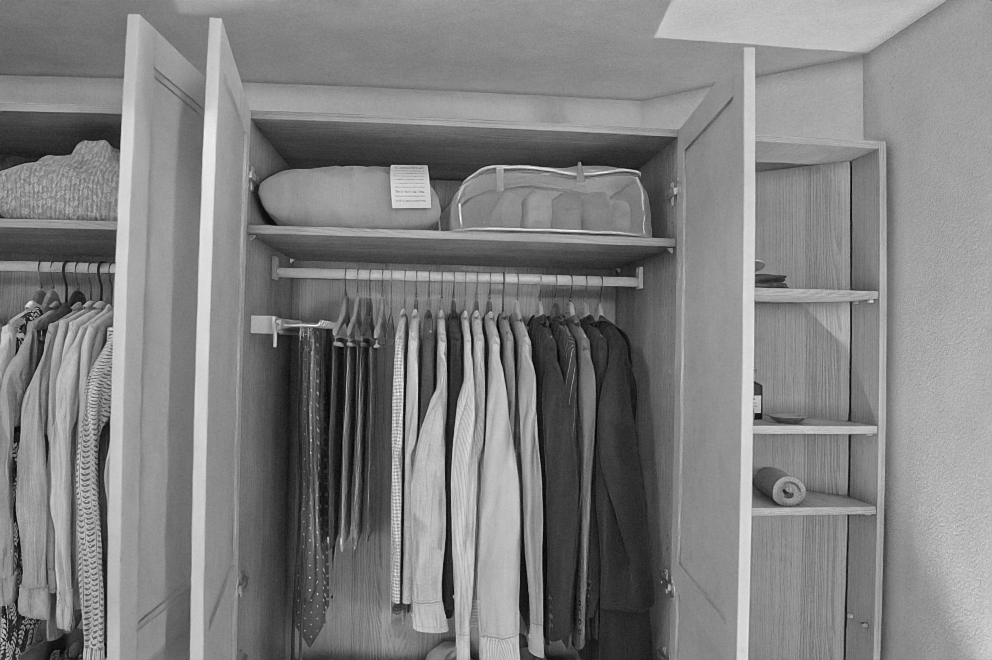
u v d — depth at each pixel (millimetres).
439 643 2204
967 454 1498
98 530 1627
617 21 1749
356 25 1799
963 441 1511
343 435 1839
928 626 1597
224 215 1315
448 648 2062
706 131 1485
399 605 1818
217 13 1736
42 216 1611
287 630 2165
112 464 1114
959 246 1537
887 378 1781
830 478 1899
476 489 1676
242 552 1649
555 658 2234
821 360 1924
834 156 1856
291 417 2182
